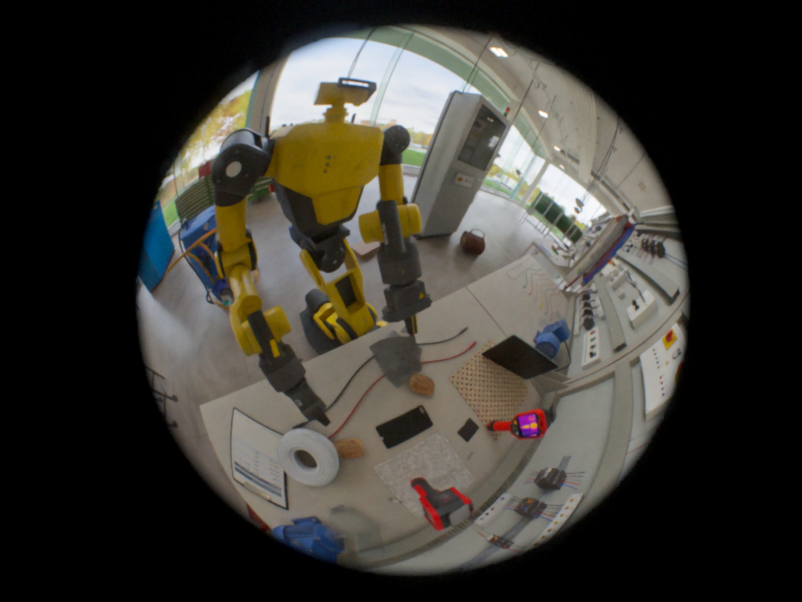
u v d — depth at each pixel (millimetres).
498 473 281
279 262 1418
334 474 211
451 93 763
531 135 5384
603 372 287
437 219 2071
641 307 198
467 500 136
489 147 1450
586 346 497
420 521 170
